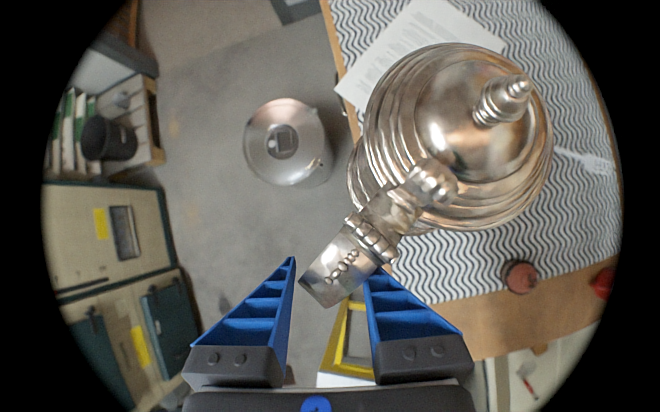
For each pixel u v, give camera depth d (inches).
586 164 16.65
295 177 41.71
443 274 18.83
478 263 18.41
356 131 19.84
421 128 4.30
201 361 3.50
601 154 16.65
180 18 61.51
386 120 4.85
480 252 18.39
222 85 59.29
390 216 4.94
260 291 5.08
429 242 18.98
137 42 64.00
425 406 2.74
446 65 4.43
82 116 53.69
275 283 5.14
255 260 58.22
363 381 26.95
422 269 19.08
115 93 55.04
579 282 17.12
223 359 3.53
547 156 4.48
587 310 16.93
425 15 18.78
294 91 56.41
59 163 46.87
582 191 17.03
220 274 59.71
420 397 2.84
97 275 40.04
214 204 59.78
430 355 3.39
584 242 17.01
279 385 3.85
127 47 51.59
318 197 55.74
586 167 16.71
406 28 19.02
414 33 18.93
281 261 57.22
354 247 4.87
